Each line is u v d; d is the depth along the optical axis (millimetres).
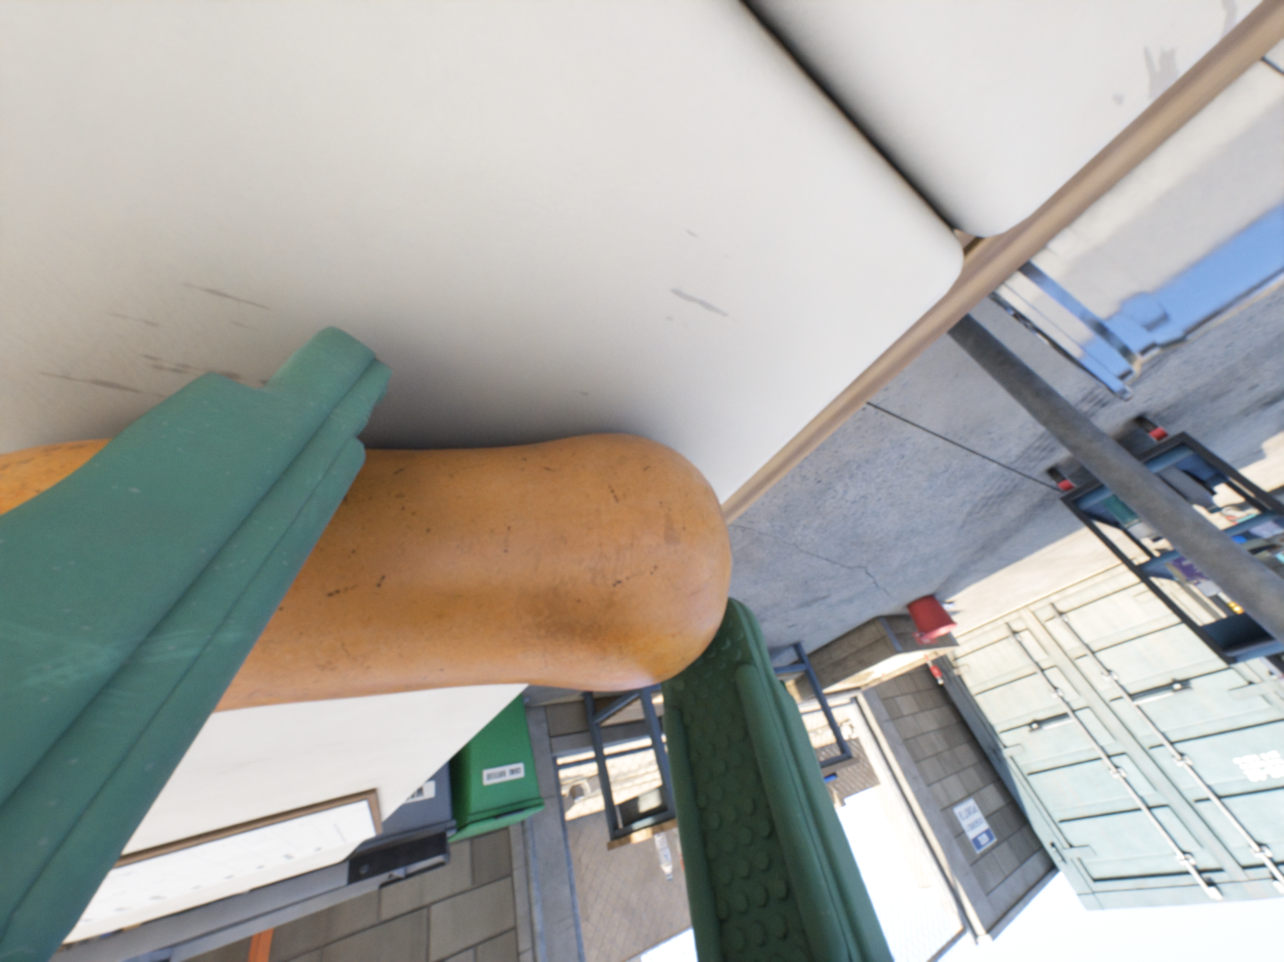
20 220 63
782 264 98
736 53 70
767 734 94
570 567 85
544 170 73
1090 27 80
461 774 2274
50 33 52
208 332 78
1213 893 4050
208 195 65
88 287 70
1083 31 80
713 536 97
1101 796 4641
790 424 142
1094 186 478
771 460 706
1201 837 4167
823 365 126
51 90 55
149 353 79
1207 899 4110
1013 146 92
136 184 63
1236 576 769
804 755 96
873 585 3020
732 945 82
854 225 95
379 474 85
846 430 1533
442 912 2242
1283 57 486
